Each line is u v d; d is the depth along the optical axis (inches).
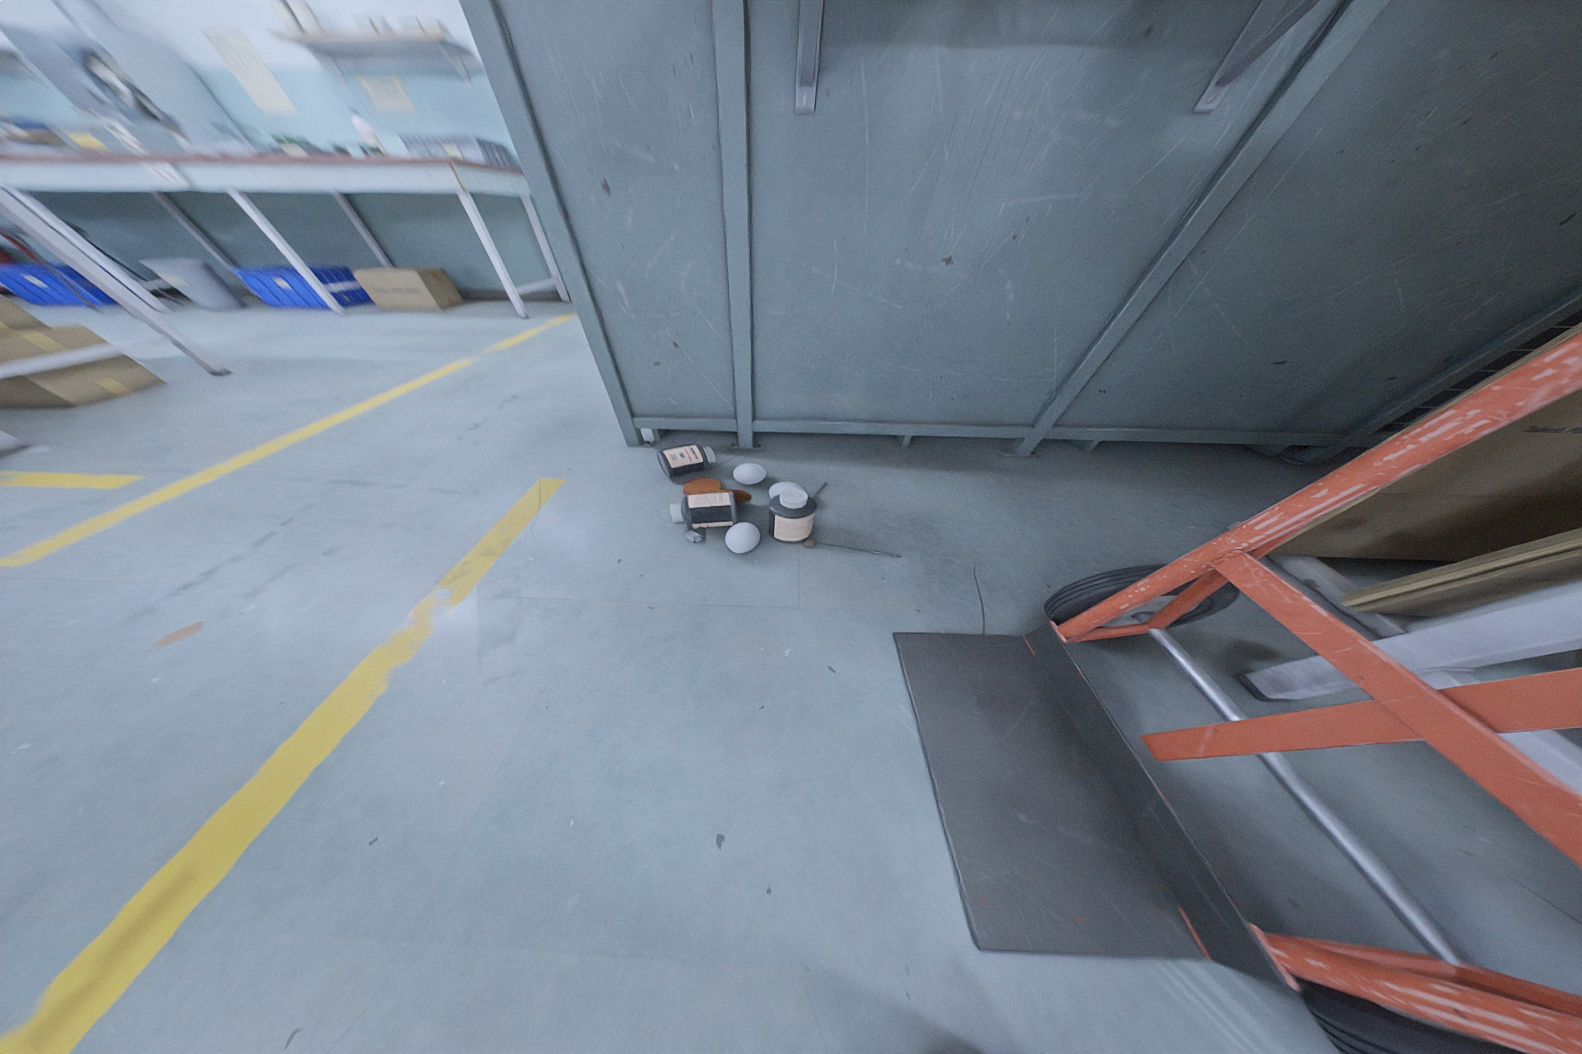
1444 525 24.04
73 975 12.53
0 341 43.72
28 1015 11.91
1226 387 33.38
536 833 15.50
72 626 23.07
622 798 16.45
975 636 22.70
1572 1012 8.57
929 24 18.52
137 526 30.45
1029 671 20.98
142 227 100.56
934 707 19.37
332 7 70.30
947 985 12.50
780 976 12.63
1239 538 12.72
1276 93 19.78
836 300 28.96
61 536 29.43
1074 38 18.67
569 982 12.50
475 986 12.42
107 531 29.94
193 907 13.79
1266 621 23.97
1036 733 18.44
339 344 73.14
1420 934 11.07
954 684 20.34
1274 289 27.09
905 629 23.32
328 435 43.15
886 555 28.42
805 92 20.40
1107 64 19.28
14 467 37.31
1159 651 22.25
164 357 65.83
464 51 73.87
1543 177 21.90
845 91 20.39
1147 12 17.98
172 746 17.93
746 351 31.98
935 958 12.96
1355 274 26.14
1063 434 37.67
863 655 21.91
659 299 29.46
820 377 34.31
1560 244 24.33
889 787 16.84
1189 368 32.12
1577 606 12.22
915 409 36.65
